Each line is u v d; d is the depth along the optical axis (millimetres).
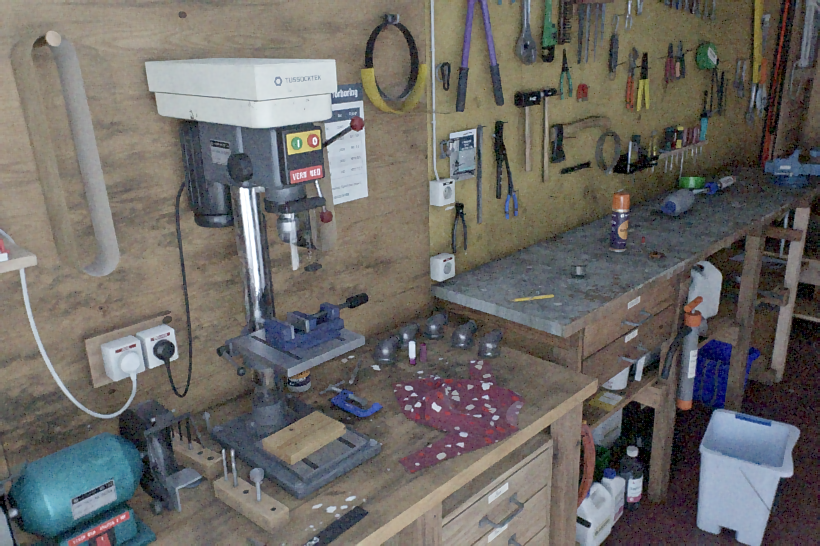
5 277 1308
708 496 2456
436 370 1832
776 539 2464
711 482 2431
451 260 2165
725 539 2468
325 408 1667
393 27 1849
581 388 1719
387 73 1868
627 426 3073
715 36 3253
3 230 1288
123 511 1220
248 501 1296
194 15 1457
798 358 3734
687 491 2718
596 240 2569
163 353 1473
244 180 1271
